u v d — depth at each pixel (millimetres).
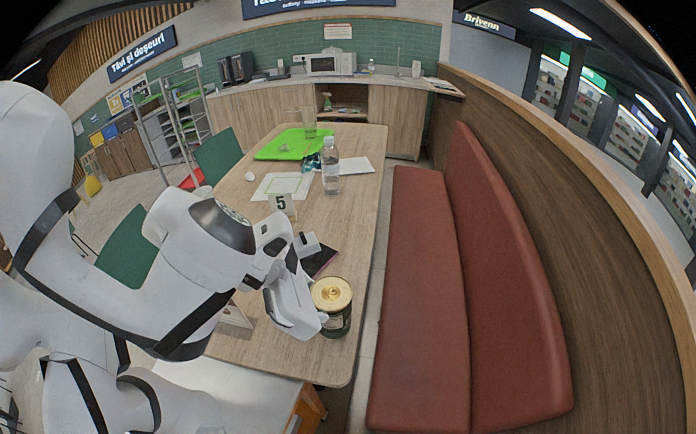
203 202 215
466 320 894
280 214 344
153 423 295
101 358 209
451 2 1129
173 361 221
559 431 362
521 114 565
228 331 566
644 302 202
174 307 203
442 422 691
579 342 376
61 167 90
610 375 263
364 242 718
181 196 244
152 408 286
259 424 482
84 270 152
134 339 193
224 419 484
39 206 80
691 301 102
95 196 2830
